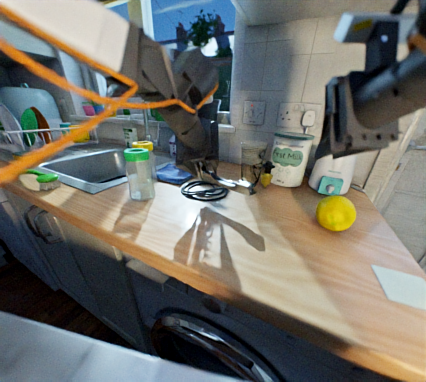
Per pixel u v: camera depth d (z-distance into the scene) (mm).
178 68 252
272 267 275
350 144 224
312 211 441
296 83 597
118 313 697
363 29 193
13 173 90
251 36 598
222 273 261
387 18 186
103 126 1117
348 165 496
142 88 224
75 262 655
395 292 239
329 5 448
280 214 421
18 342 168
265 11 495
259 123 694
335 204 340
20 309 1005
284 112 644
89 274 658
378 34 188
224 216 403
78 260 649
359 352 184
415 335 191
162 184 555
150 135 890
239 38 619
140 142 528
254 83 653
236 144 780
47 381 145
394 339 187
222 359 365
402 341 185
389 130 216
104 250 476
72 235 568
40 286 1144
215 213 413
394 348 179
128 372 154
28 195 466
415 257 809
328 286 246
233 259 287
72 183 522
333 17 494
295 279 256
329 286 246
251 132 731
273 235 348
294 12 491
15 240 932
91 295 749
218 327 424
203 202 459
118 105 162
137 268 419
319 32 520
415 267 283
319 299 228
